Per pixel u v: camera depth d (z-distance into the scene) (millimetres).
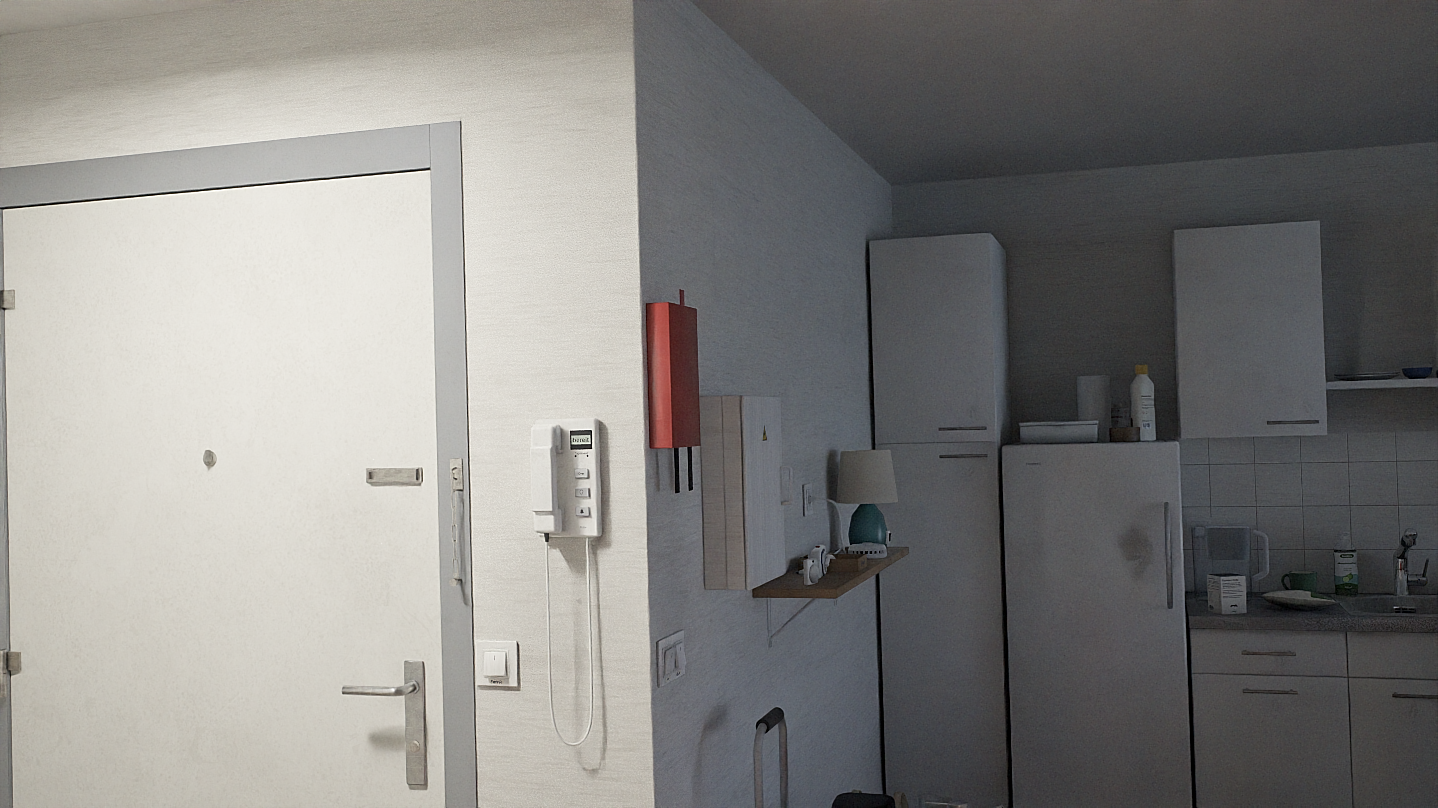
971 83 3648
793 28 3092
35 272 2945
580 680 2551
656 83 2645
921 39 3211
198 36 2823
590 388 2552
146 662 2847
